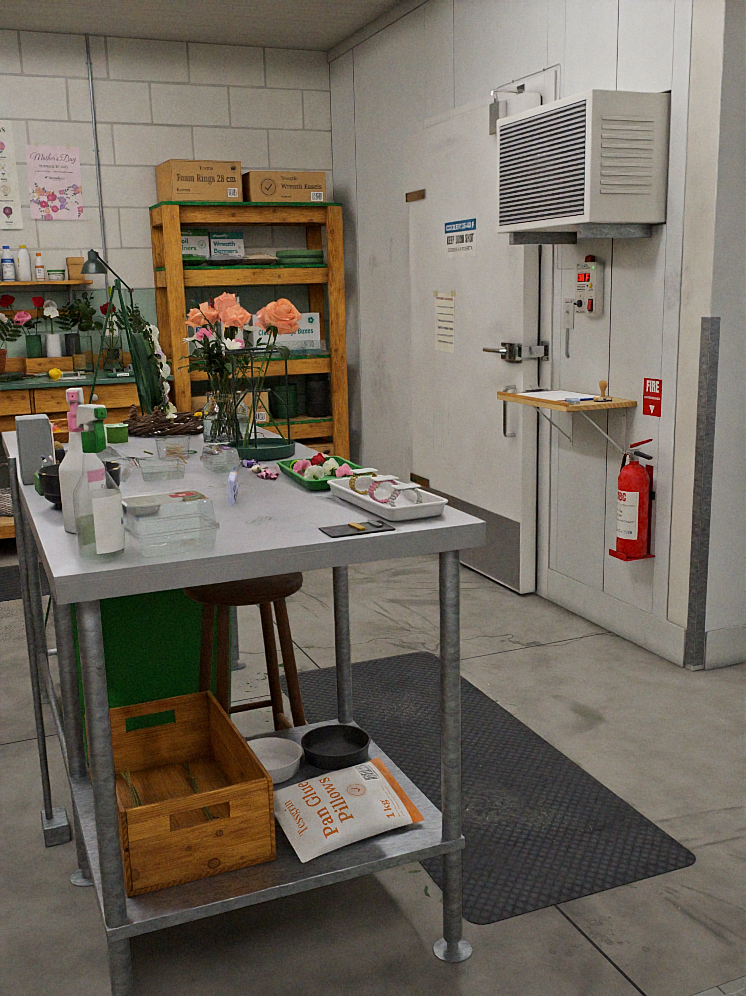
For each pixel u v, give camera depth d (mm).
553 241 3694
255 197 5480
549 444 4041
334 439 5894
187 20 5096
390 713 3084
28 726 3082
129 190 5546
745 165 3059
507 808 2507
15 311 5416
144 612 2587
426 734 2933
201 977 1932
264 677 3422
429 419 4861
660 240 3299
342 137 5775
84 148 5415
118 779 2166
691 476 3278
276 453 2471
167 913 1713
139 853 1751
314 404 5910
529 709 3108
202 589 2359
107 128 5441
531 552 4192
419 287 4809
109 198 5513
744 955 1954
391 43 5038
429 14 4627
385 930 2058
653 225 3322
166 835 1766
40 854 2373
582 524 3900
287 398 2552
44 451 2233
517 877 2214
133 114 5479
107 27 5189
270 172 5483
